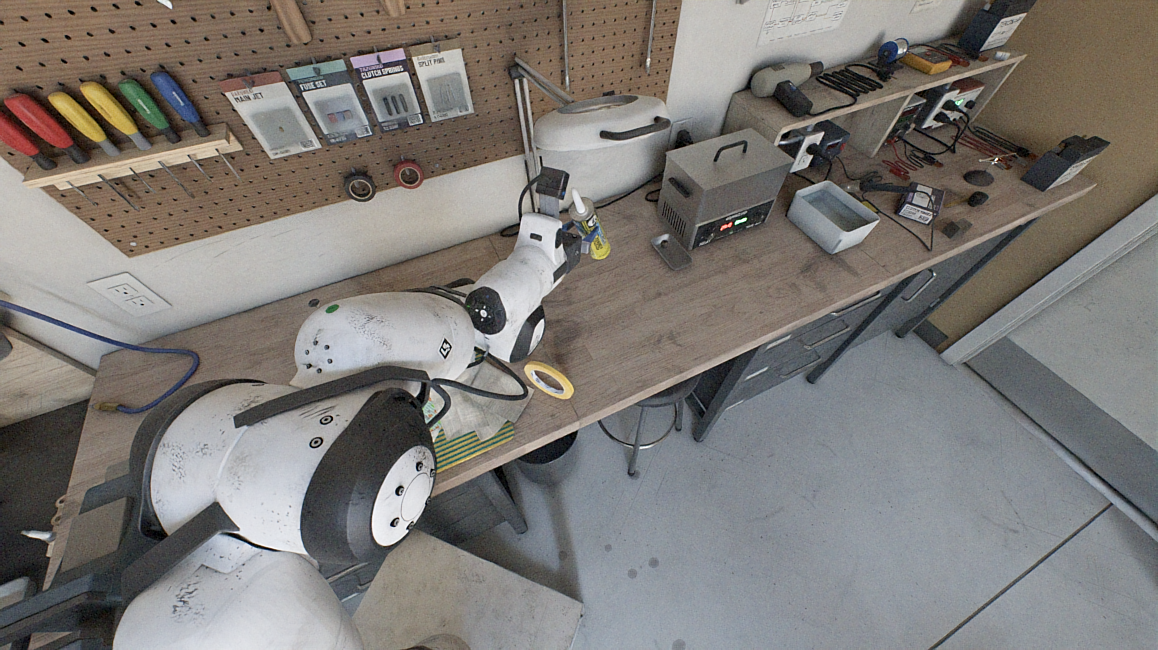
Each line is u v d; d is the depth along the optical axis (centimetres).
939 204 116.6
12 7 52.7
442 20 73.8
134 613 24.5
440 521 108.1
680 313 99.7
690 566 145.9
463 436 81.4
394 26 71.1
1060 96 132.9
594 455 169.2
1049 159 122.8
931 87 122.4
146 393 87.6
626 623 136.4
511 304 56.6
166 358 92.7
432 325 39.2
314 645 29.5
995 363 181.7
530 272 60.6
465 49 78.4
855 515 155.5
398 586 77.0
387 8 65.5
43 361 86.9
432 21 72.9
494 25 77.5
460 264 109.6
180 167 72.6
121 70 60.9
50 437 92.3
